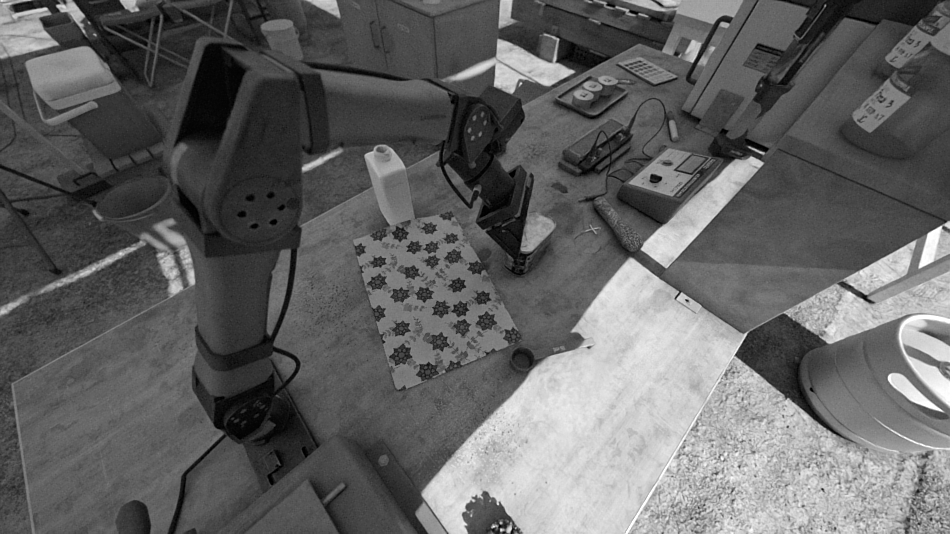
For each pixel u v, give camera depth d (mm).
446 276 602
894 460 1137
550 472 429
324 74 252
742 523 1032
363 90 260
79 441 441
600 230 675
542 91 1710
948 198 304
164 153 234
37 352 1322
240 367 323
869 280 1580
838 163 344
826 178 358
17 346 1335
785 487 1089
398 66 1850
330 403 475
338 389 486
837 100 406
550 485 420
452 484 420
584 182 761
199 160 216
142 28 2590
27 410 463
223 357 300
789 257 429
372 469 400
